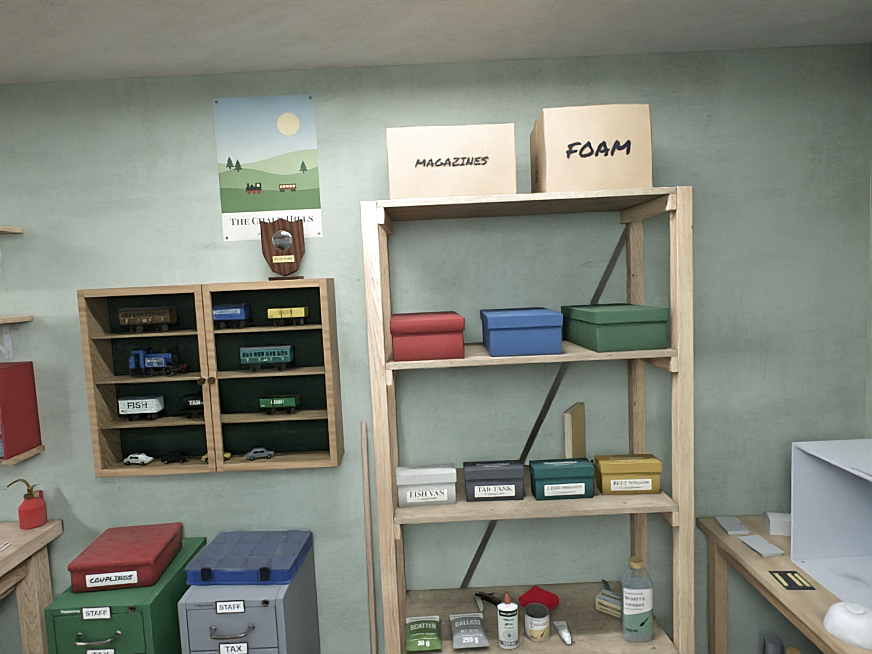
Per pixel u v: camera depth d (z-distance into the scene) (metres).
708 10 1.517
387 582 1.547
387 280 1.809
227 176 1.831
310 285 1.721
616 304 1.764
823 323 1.880
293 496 1.928
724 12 1.534
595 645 1.616
